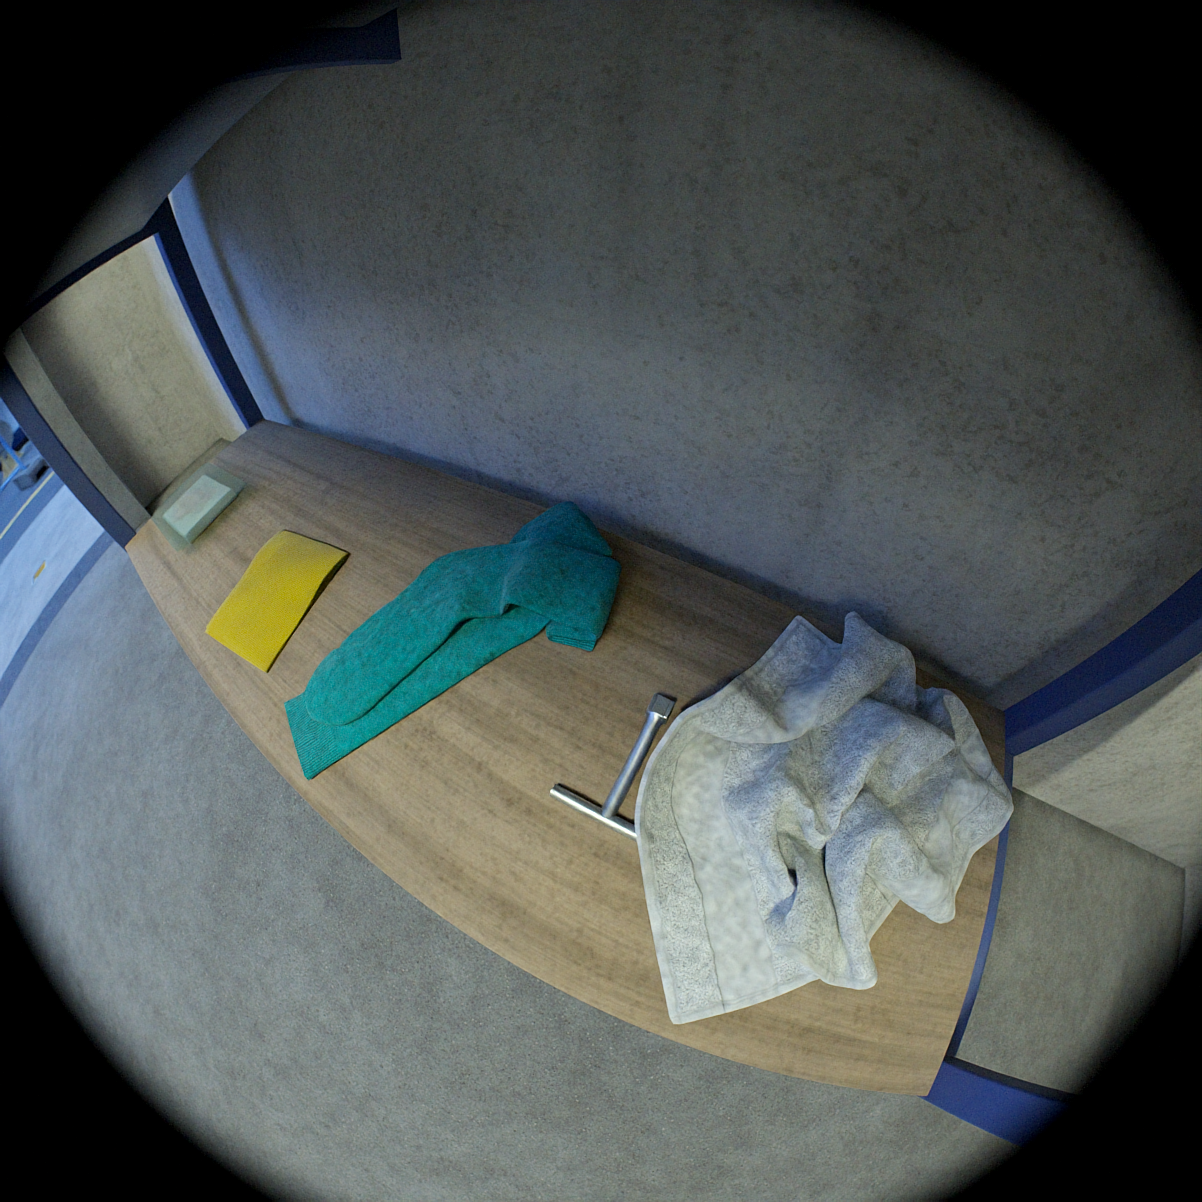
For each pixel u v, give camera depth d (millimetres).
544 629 382
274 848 431
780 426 312
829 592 423
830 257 192
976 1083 121
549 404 408
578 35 112
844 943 212
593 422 403
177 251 305
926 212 136
